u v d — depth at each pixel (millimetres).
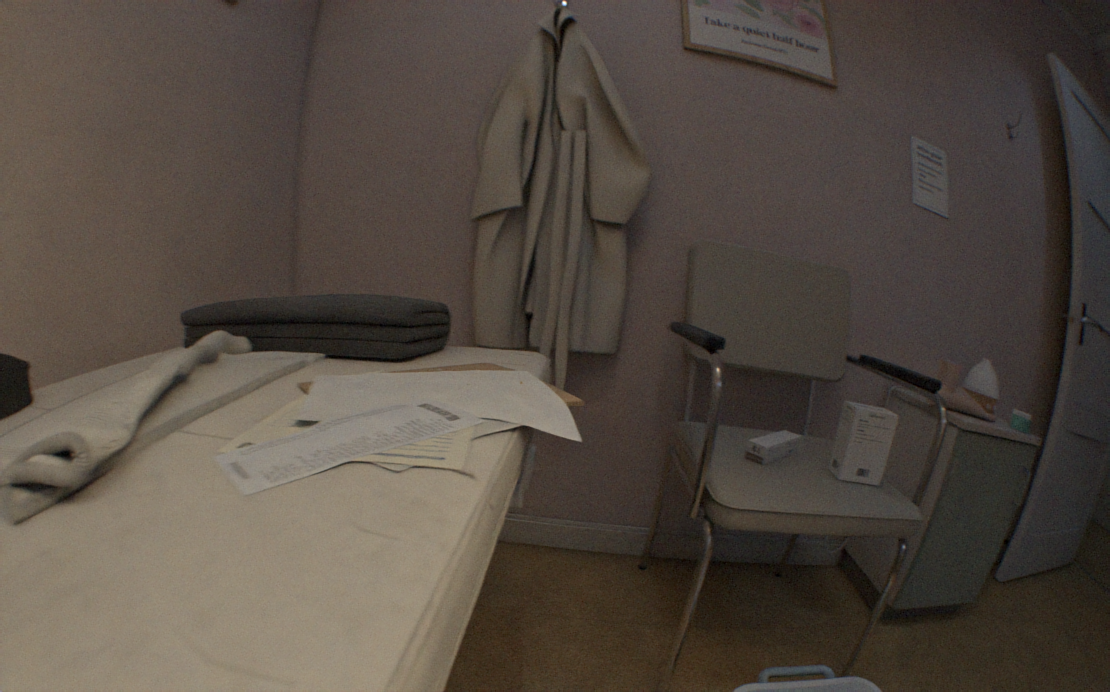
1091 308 556
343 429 265
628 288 1063
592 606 1061
